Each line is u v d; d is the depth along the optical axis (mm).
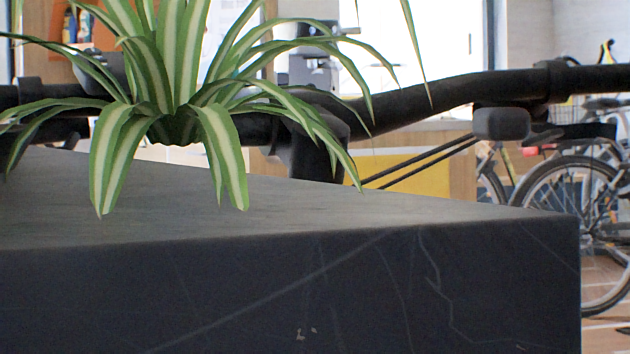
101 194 438
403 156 5199
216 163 454
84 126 1236
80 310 393
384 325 424
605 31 9674
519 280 438
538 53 10112
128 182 596
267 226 429
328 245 417
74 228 434
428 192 5240
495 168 9490
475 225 433
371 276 422
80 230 428
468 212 456
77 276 392
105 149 445
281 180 590
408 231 425
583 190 8679
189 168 666
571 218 444
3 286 386
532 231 439
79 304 393
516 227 437
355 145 5225
